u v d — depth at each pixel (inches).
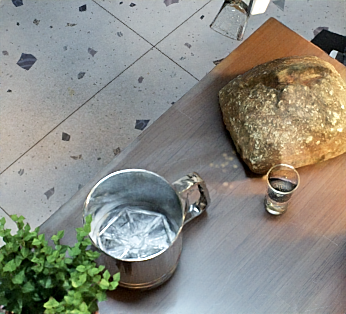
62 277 26.38
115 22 78.46
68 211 35.09
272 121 34.18
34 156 70.25
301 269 33.66
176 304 32.83
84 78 74.79
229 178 36.00
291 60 36.02
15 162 69.92
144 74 75.04
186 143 36.98
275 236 34.49
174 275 33.52
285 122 34.07
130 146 36.88
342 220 34.89
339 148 35.50
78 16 78.88
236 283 33.33
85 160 70.05
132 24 78.32
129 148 36.82
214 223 34.81
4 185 68.69
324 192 35.64
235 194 35.57
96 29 77.98
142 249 32.61
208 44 77.00
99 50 76.57
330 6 79.78
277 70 35.12
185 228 34.68
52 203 67.79
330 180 35.96
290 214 35.05
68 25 78.26
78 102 73.33
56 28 78.06
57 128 71.82
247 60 39.56
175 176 36.05
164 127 37.44
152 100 73.47
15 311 27.25
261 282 33.35
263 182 35.90
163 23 78.39
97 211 32.45
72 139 71.20
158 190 32.17
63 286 26.89
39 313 28.53
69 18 78.75
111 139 71.21
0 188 68.53
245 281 33.38
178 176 36.05
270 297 33.00
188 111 37.92
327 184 35.85
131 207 33.62
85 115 72.57
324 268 33.68
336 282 33.34
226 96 36.19
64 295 27.12
